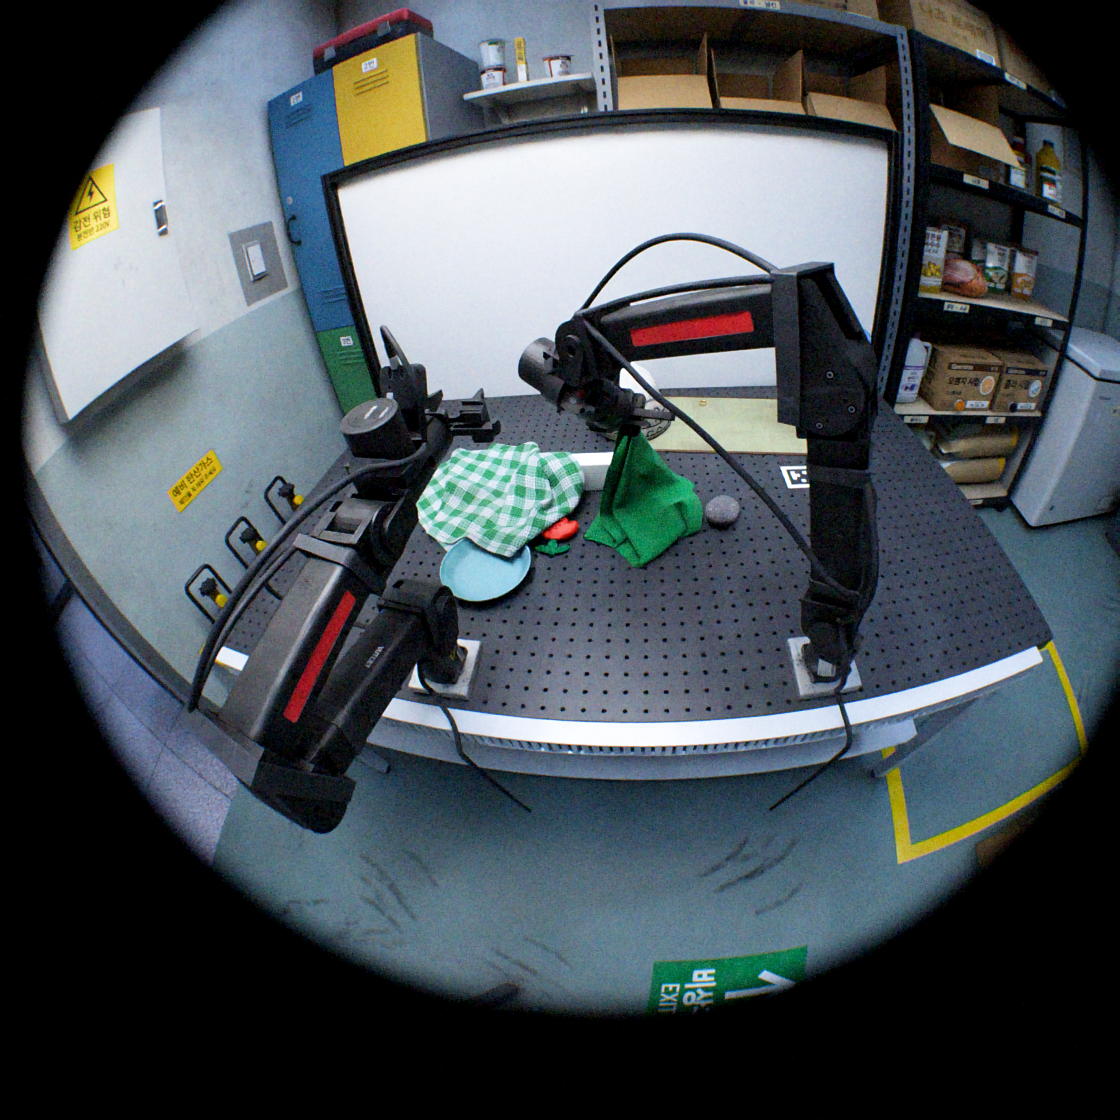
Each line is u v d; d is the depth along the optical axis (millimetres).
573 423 1032
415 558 698
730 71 1139
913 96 770
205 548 872
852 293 954
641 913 606
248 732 190
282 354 1202
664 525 694
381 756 967
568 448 945
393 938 489
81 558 457
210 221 817
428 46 854
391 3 1009
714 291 341
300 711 238
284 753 209
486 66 1096
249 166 905
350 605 317
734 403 1046
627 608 591
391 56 818
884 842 622
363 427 366
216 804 678
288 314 1213
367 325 1079
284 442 1225
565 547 691
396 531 373
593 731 444
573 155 840
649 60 1107
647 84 923
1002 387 1200
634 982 431
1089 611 900
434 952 477
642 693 479
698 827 789
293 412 1268
